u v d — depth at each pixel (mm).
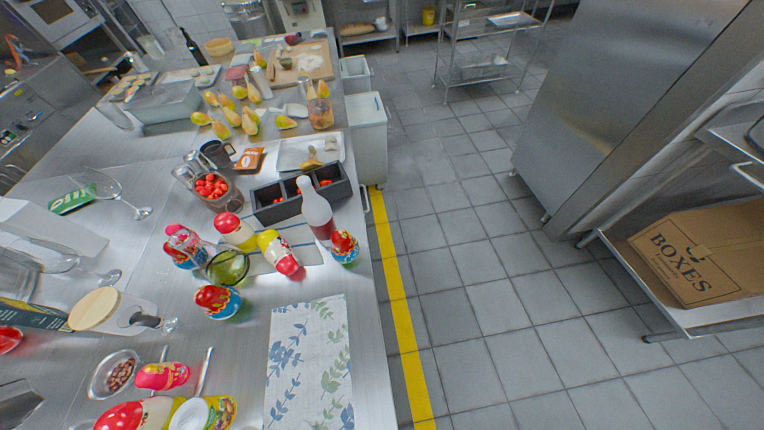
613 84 1060
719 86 759
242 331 654
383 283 1531
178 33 1704
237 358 617
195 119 1215
